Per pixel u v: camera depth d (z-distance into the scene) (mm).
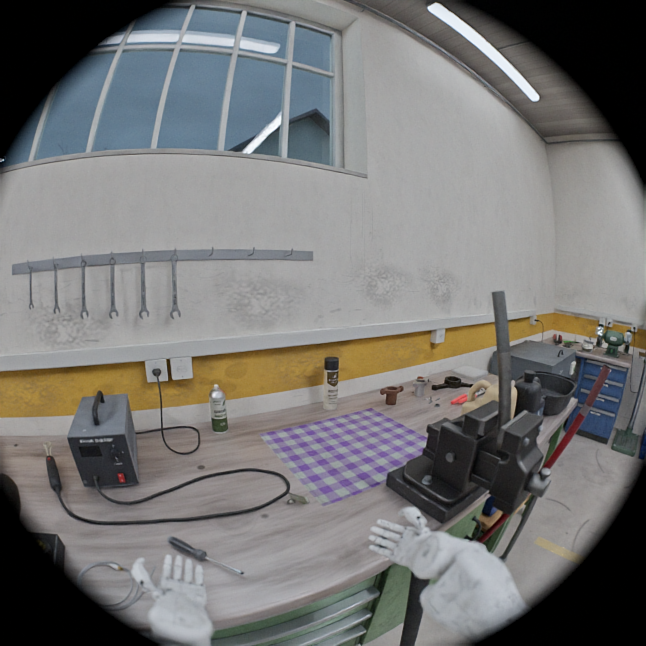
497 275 2194
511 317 2335
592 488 1483
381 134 1472
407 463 855
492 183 2052
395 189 1566
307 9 1193
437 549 328
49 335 877
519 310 2490
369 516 722
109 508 622
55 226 828
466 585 247
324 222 1391
